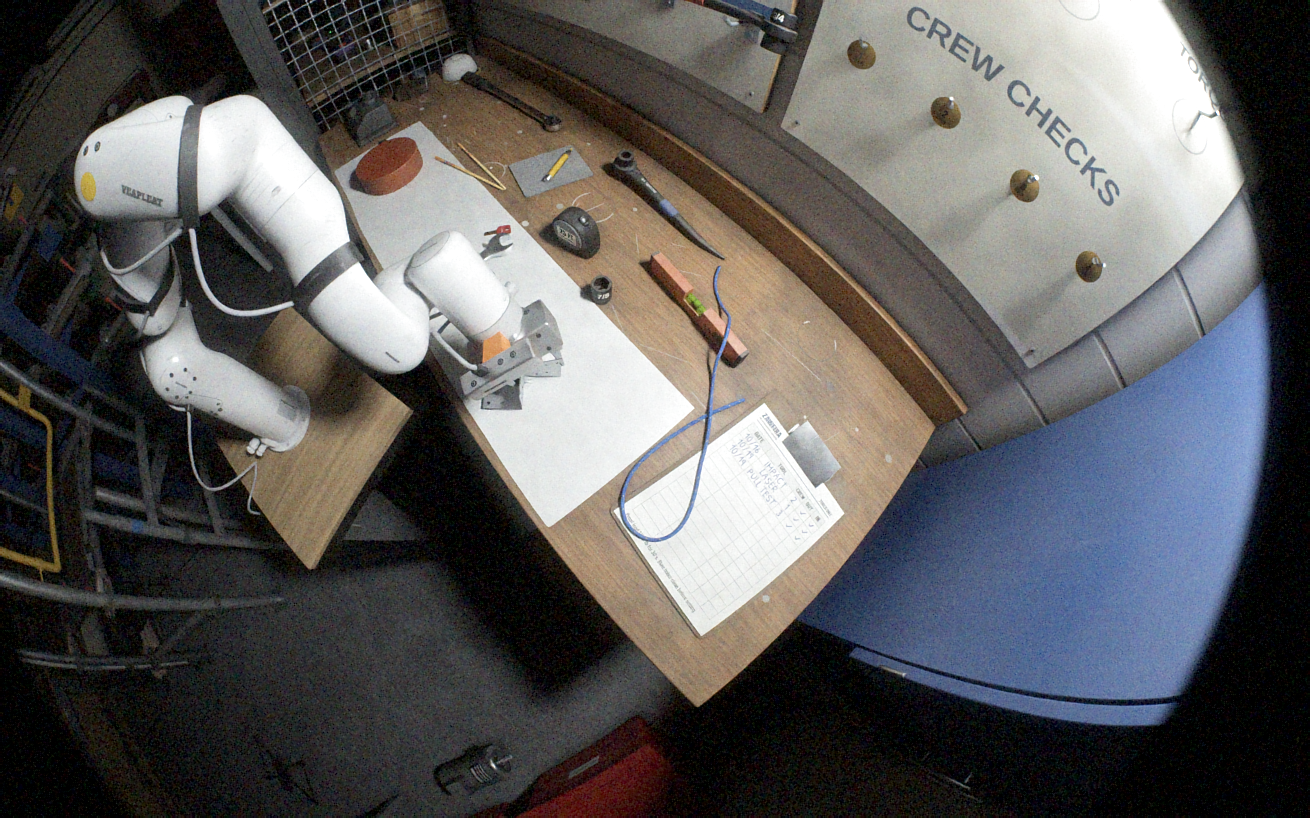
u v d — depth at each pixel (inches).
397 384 61.32
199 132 5.60
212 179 6.56
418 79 37.49
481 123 34.10
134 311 8.53
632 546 19.69
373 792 31.68
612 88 29.97
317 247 10.87
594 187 29.91
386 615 46.45
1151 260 4.74
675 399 22.94
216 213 51.60
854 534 19.62
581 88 31.98
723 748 39.09
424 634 45.81
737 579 18.71
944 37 8.77
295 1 55.62
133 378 46.06
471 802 33.68
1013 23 5.56
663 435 22.09
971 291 15.30
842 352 24.38
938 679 8.80
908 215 16.44
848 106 15.35
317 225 10.85
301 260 10.84
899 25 10.07
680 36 20.15
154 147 4.70
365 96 31.78
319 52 42.13
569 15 25.59
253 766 27.12
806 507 20.19
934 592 13.52
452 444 30.44
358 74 35.26
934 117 11.35
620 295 25.77
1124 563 3.86
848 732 28.09
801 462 21.14
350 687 40.53
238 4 16.06
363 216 29.09
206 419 55.45
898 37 10.56
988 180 11.34
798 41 15.34
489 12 34.24
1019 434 16.24
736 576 18.78
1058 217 8.88
